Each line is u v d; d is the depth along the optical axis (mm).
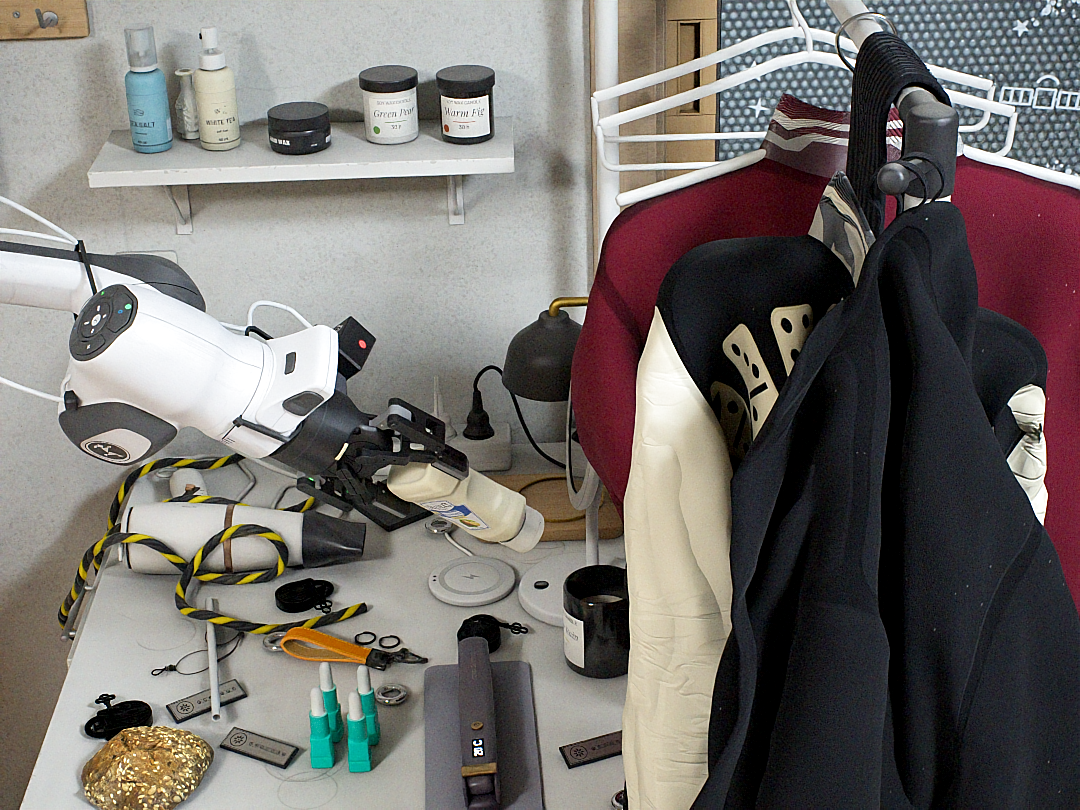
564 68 2117
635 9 2074
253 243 2201
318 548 2007
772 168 1547
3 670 2459
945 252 1207
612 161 2067
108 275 1556
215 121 2033
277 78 2113
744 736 1257
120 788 1670
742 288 1286
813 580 1222
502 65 2113
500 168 2011
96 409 1488
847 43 1885
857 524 1207
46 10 2055
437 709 1794
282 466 2258
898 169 1158
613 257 1567
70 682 1859
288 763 1724
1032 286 1592
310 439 1527
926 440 1205
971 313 1238
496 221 2197
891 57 1384
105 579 2034
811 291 1283
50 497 2345
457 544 2073
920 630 1258
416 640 1909
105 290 1462
